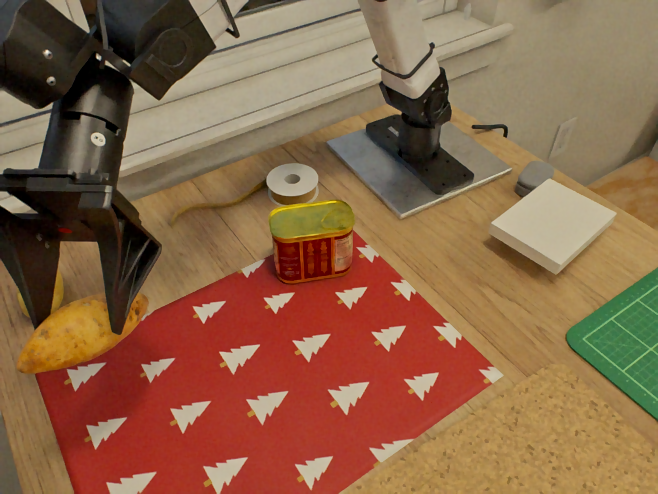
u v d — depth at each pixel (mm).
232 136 845
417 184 801
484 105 1226
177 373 591
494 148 878
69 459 527
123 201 384
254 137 889
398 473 512
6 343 622
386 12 598
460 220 759
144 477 514
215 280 685
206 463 522
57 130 411
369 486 504
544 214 697
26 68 375
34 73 380
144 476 514
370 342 617
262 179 827
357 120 940
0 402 570
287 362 600
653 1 1373
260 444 535
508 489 502
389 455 526
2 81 377
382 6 591
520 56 1192
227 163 889
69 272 697
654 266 696
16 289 634
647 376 582
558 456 523
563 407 558
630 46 1444
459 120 937
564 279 682
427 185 795
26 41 368
